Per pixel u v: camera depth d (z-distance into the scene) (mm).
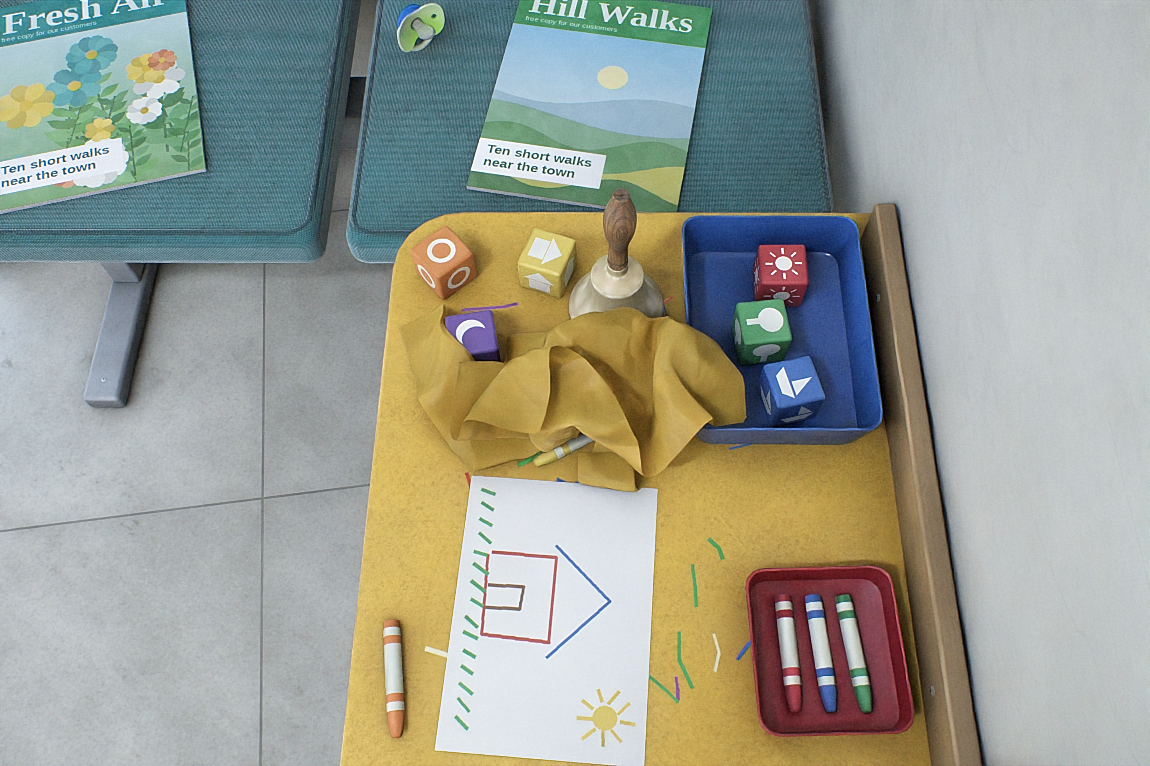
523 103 1054
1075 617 548
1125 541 497
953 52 738
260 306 1472
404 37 1065
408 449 831
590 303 857
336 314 1465
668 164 1018
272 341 1446
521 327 880
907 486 774
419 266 878
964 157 715
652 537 795
